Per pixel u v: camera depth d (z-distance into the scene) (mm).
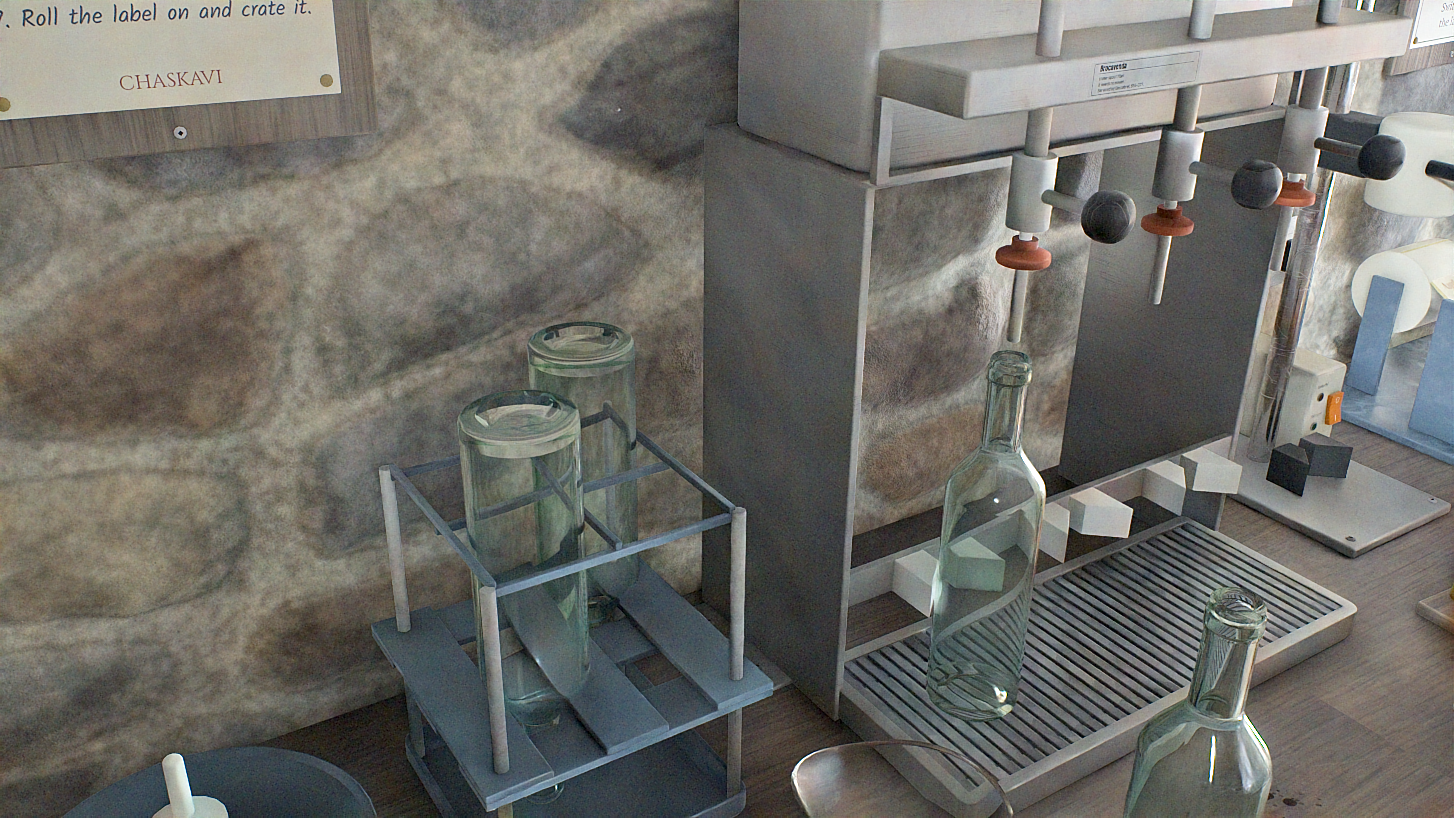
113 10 761
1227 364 1215
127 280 843
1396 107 1593
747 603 1129
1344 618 1142
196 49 794
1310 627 1126
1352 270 1704
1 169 781
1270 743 1032
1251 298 1177
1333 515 1346
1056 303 1378
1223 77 891
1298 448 1399
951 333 1291
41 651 908
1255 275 1167
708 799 959
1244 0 1027
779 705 1066
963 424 1361
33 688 907
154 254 849
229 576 971
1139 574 1207
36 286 819
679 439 1167
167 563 922
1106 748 990
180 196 846
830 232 899
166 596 937
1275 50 913
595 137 994
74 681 923
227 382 901
